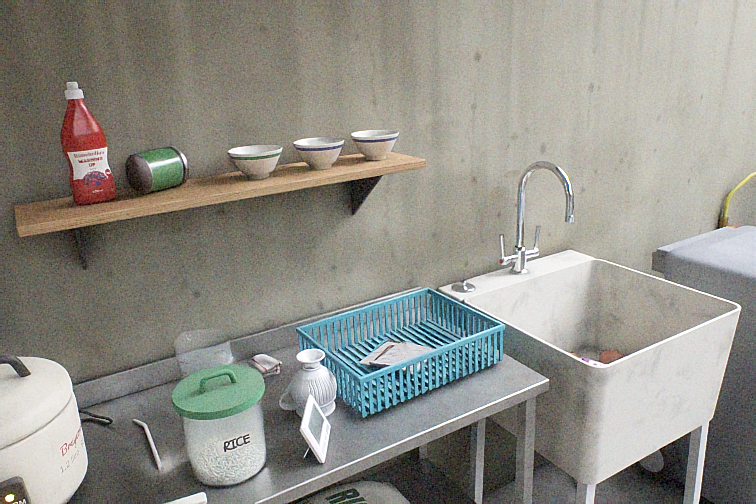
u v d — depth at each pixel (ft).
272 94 4.633
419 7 5.088
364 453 3.805
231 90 4.468
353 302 5.509
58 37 3.833
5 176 3.878
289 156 4.833
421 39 5.176
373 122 5.142
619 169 6.926
